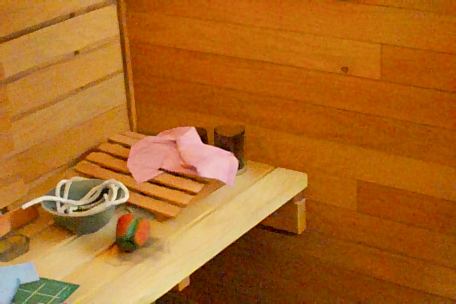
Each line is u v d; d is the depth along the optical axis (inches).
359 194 87.05
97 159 89.85
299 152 89.45
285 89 87.65
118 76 98.03
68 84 89.61
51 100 90.20
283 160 91.00
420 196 83.09
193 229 79.82
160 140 91.01
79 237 79.48
